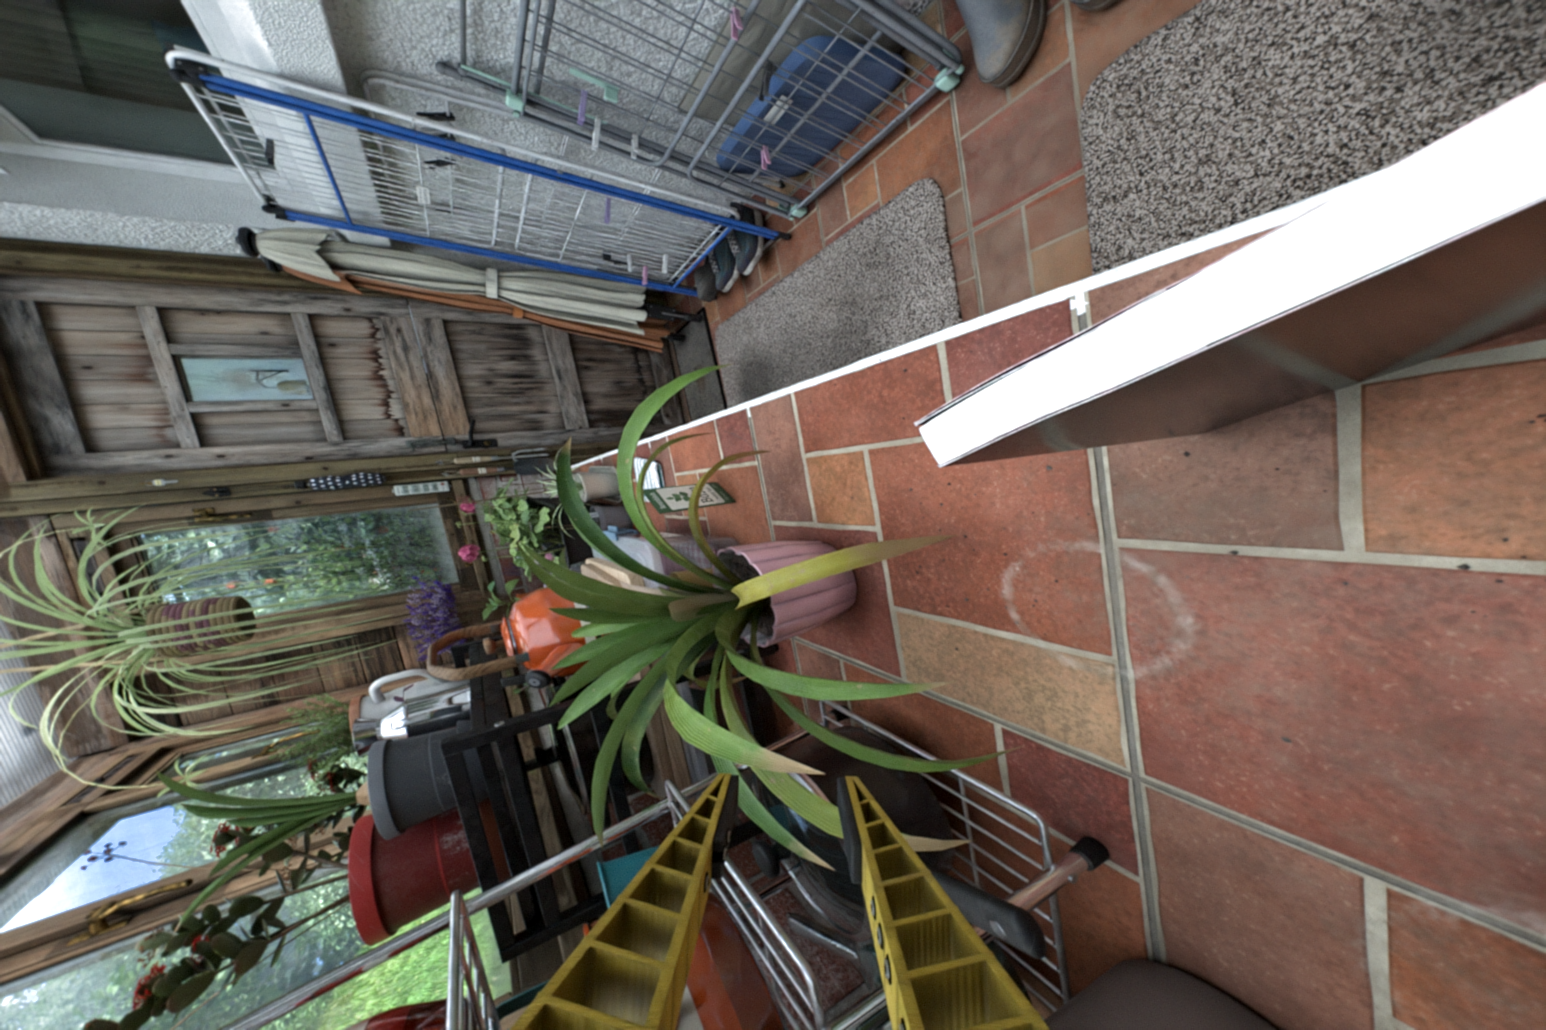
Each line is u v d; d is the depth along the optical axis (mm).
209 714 1692
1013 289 999
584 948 72
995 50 864
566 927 646
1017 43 850
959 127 1018
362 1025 343
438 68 1022
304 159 1178
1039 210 927
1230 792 320
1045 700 417
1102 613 362
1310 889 296
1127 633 352
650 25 997
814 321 1509
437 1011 352
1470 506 219
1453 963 254
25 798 1329
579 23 975
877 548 417
